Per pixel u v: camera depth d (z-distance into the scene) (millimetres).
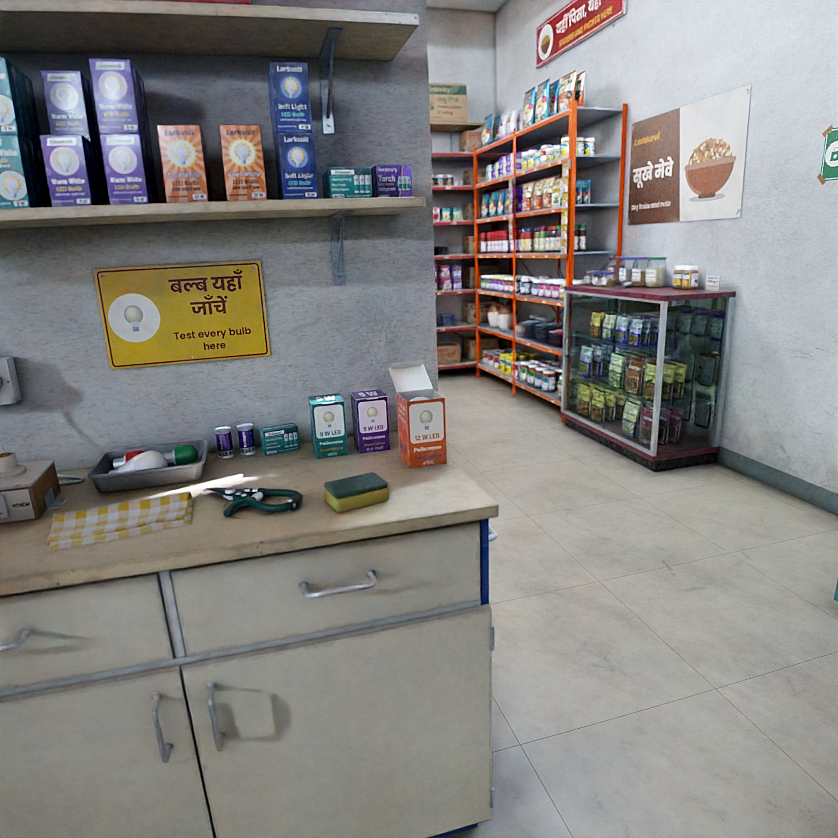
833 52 2338
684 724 1497
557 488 3021
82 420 1189
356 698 1005
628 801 1291
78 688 867
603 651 1791
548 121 3863
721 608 1970
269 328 1245
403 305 1311
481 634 1042
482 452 3600
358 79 1166
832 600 1977
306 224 1211
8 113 878
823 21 2358
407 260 1287
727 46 2856
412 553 978
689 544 2403
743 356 3013
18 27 892
